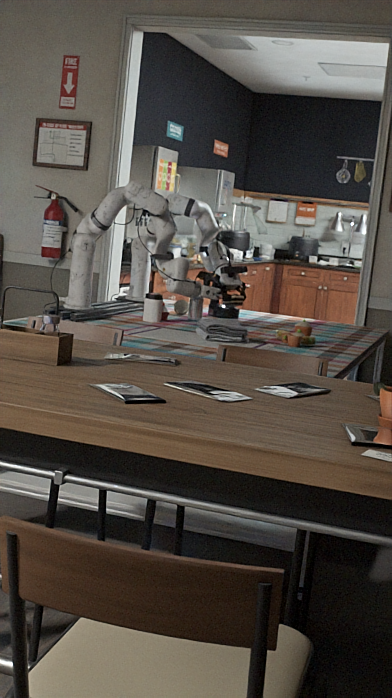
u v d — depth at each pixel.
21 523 1.031
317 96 10.258
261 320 4.535
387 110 4.709
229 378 2.018
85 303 3.849
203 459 1.448
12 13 5.290
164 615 1.000
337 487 1.388
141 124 7.341
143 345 3.251
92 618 1.030
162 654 1.269
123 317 4.039
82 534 3.584
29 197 5.379
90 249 3.809
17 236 5.429
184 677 1.218
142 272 4.489
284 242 10.553
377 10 4.684
